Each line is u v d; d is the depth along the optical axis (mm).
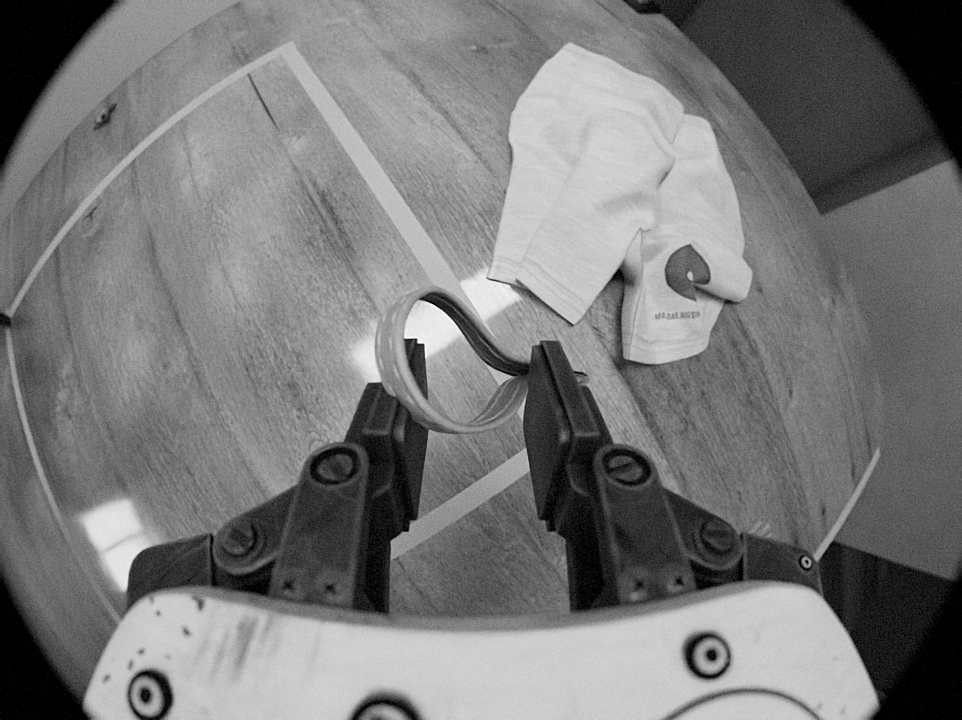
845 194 665
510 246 296
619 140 284
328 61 286
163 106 257
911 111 379
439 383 289
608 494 54
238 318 270
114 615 224
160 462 253
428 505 284
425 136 296
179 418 258
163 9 189
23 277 217
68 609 206
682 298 291
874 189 486
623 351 283
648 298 311
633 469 60
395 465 66
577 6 332
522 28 317
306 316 278
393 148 292
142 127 253
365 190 287
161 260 259
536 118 301
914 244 415
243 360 269
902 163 441
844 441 357
